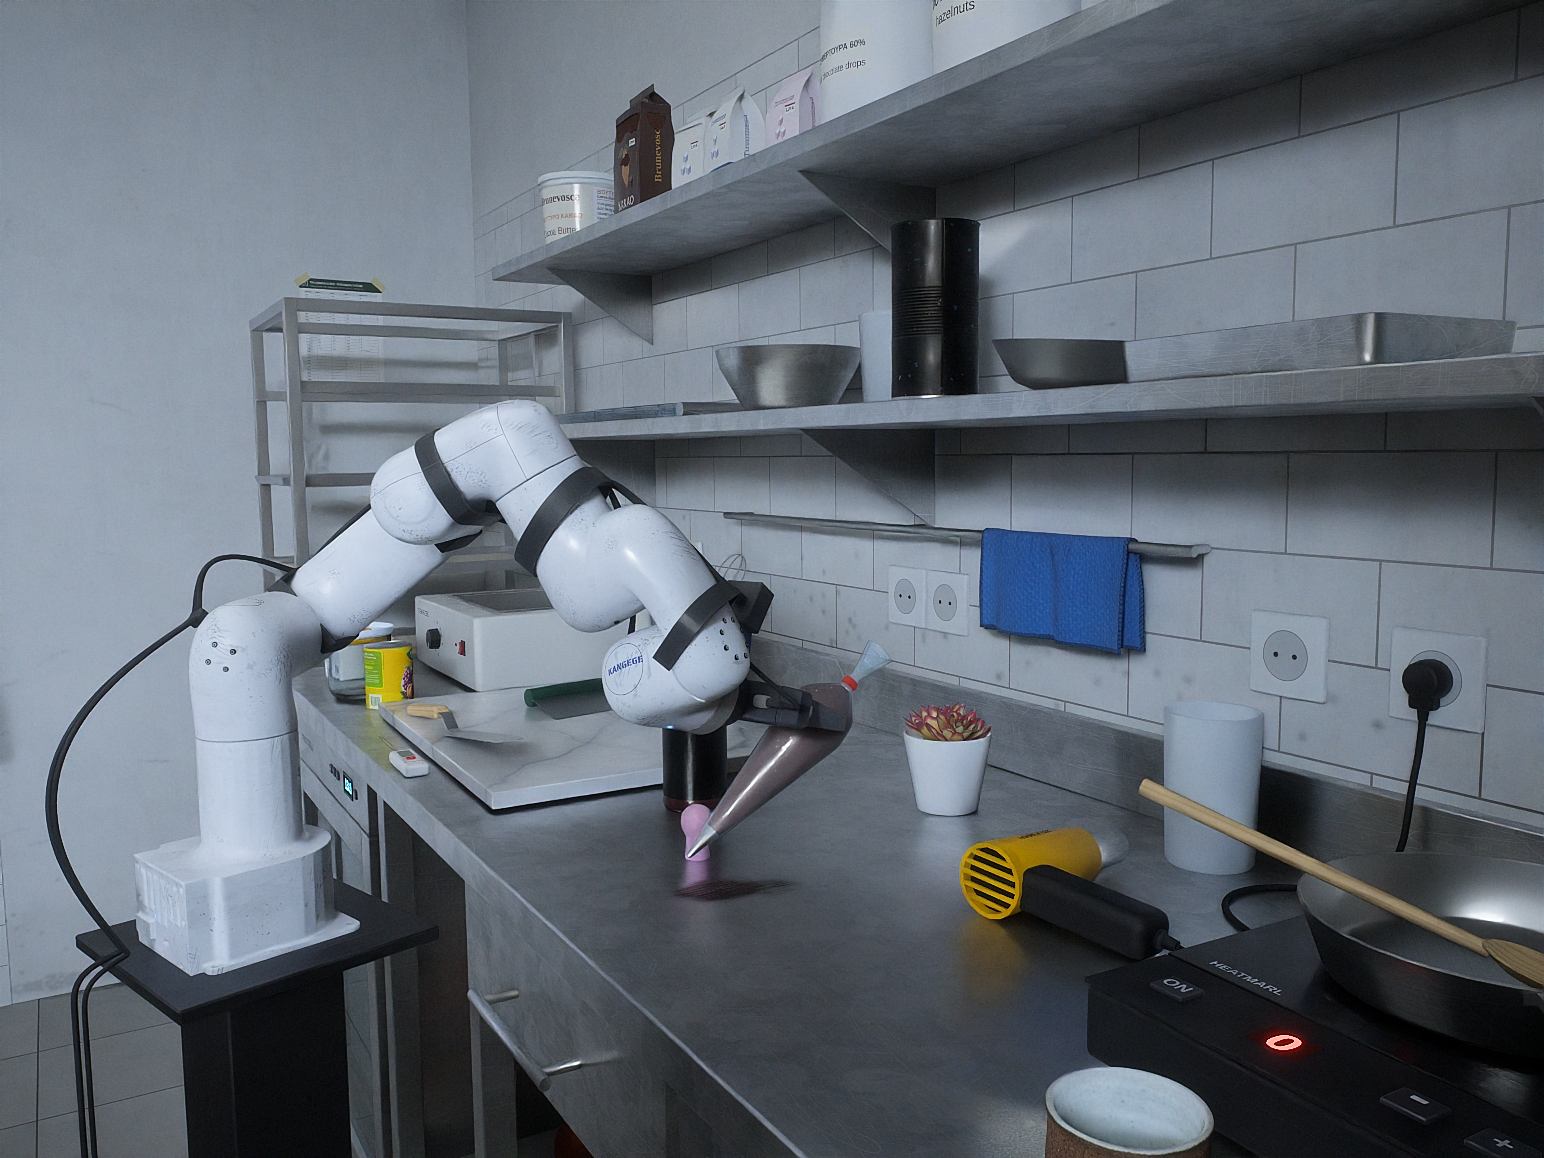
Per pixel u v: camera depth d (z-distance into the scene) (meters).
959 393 1.359
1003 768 1.548
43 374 2.863
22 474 2.858
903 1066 0.802
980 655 1.611
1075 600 1.369
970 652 1.629
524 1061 1.037
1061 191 1.435
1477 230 1.025
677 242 2.017
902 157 1.454
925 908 1.080
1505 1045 0.678
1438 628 1.075
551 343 2.890
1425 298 1.067
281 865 0.986
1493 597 1.032
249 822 0.991
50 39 2.816
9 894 2.915
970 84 1.171
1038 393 1.116
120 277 2.927
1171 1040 0.729
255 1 3.028
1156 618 1.350
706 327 2.216
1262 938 0.851
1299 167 1.165
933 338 1.349
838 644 1.903
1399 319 0.879
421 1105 1.781
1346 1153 0.627
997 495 1.564
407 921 1.055
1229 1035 0.711
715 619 0.964
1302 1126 0.650
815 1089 0.774
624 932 1.032
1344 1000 0.754
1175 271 1.299
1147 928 0.948
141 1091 2.524
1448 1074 0.663
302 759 2.255
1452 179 1.040
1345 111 1.121
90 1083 0.937
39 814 2.933
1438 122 1.048
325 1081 1.039
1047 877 1.021
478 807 1.406
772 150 1.487
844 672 1.848
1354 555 1.140
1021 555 1.444
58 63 2.828
